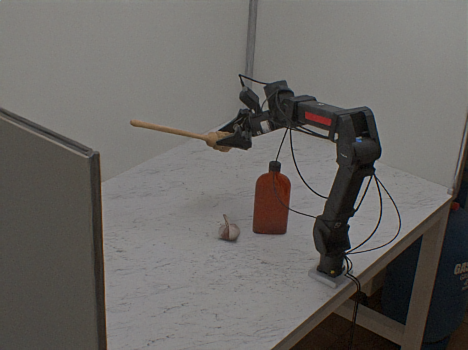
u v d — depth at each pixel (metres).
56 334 1.366
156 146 2.582
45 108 2.153
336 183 1.926
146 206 2.330
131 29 2.307
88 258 1.224
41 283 1.335
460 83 2.365
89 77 2.242
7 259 1.375
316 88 2.689
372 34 2.484
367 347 3.044
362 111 1.858
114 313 1.910
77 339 1.330
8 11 1.951
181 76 2.558
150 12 2.344
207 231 2.234
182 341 1.838
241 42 2.749
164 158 2.587
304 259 2.142
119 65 2.319
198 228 2.245
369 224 2.309
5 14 1.947
